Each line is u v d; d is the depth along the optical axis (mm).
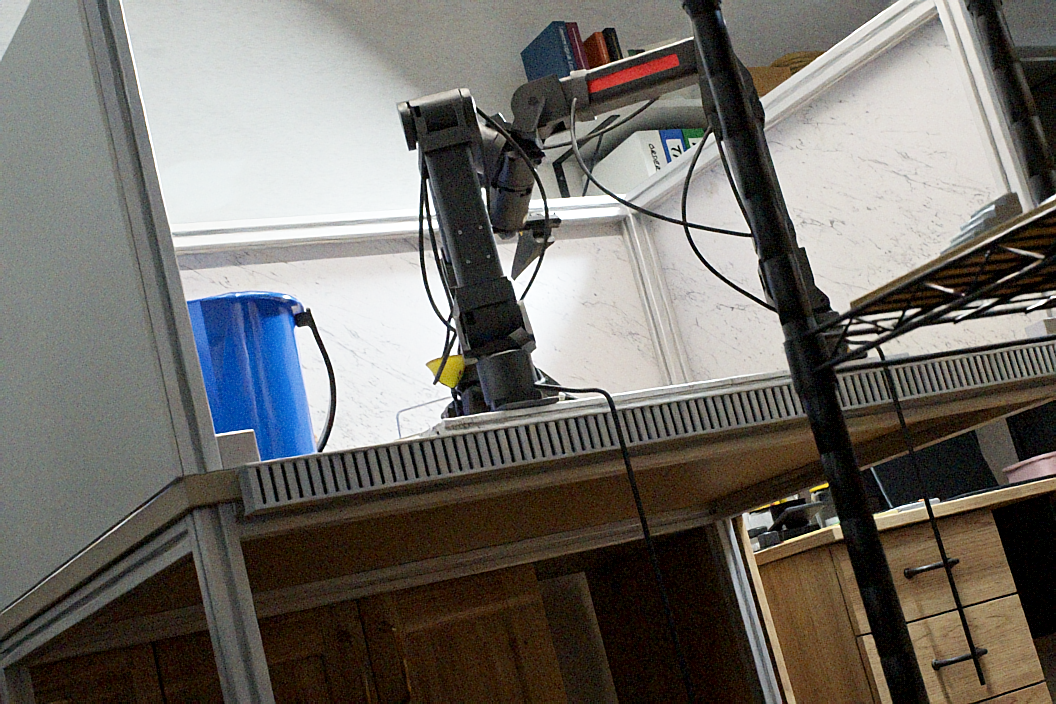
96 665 2384
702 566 3129
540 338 2836
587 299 2913
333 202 3491
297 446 1929
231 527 1514
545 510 2299
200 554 1514
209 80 3436
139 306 1530
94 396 1672
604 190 1974
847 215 2559
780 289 1195
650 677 3320
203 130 3393
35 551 1919
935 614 3337
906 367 1962
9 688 2172
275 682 2510
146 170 1572
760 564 3136
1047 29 4836
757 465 2441
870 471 3753
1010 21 4790
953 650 3037
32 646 2034
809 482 2631
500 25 3860
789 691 2965
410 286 2736
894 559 3036
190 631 2327
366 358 2651
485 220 1809
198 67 3433
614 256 2975
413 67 3701
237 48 3493
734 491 2769
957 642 3048
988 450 4207
